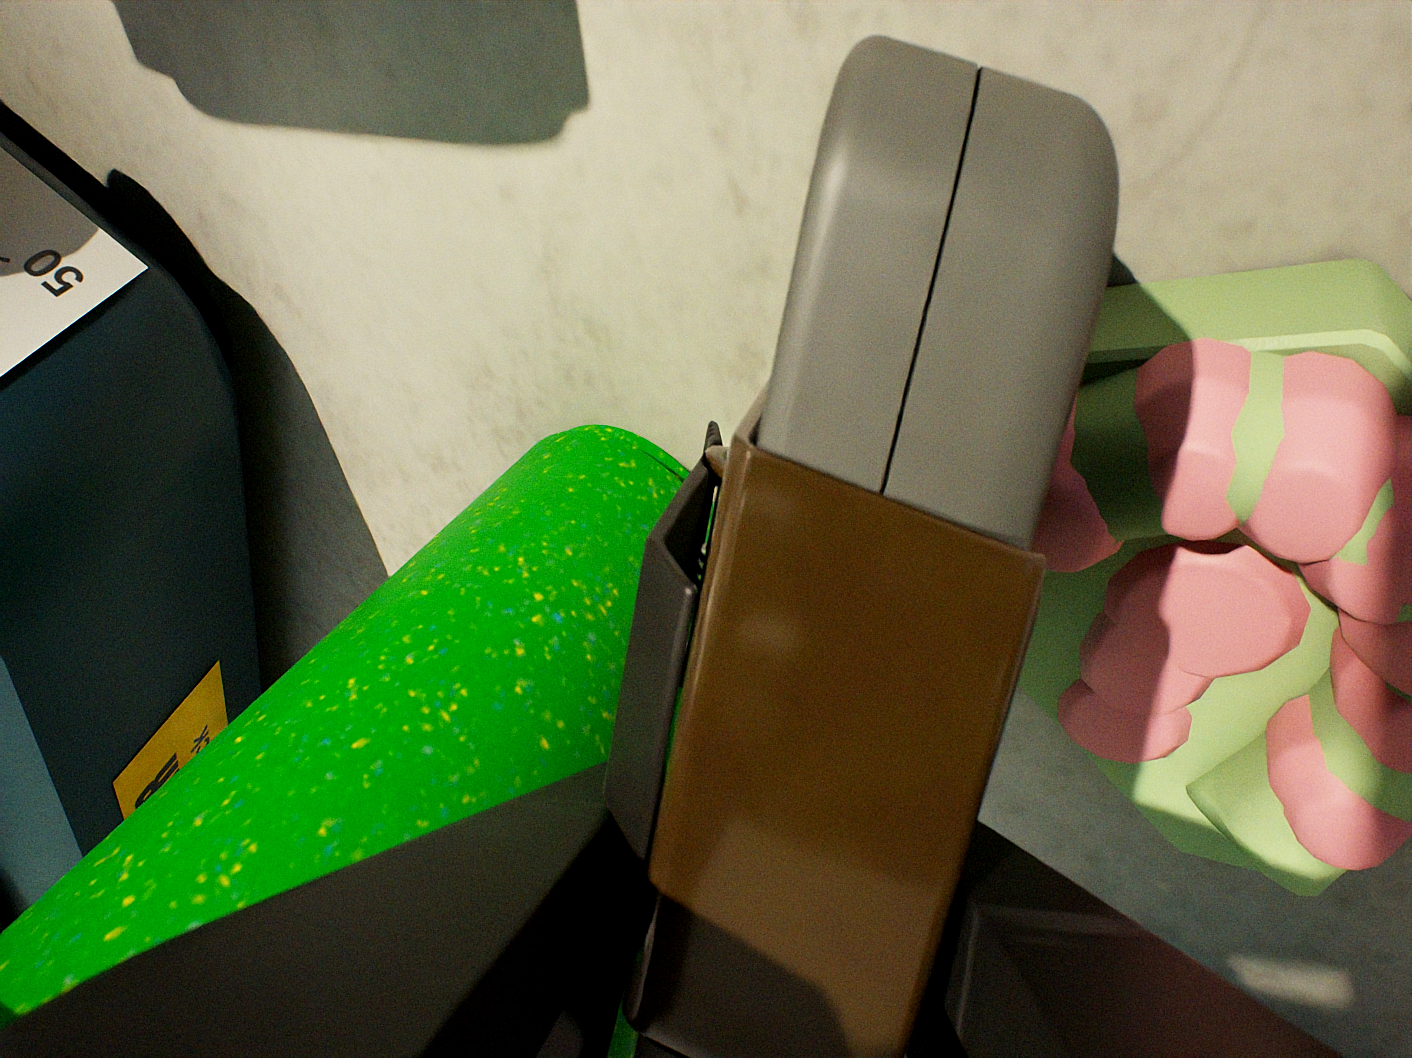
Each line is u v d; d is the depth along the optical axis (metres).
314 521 0.224
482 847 0.071
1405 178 0.093
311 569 0.237
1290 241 0.100
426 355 0.174
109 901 0.094
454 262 0.159
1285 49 0.092
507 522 0.138
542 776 0.114
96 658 0.177
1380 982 0.146
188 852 0.097
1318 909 0.145
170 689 0.207
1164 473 0.093
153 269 0.176
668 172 0.131
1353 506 0.087
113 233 0.176
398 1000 0.051
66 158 0.195
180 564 0.190
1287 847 0.111
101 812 0.203
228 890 0.094
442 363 0.174
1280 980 0.156
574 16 0.125
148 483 0.171
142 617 0.185
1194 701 0.119
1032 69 0.103
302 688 0.116
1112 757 0.128
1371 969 0.146
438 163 0.149
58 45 0.177
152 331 0.170
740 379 0.144
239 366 0.205
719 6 0.116
